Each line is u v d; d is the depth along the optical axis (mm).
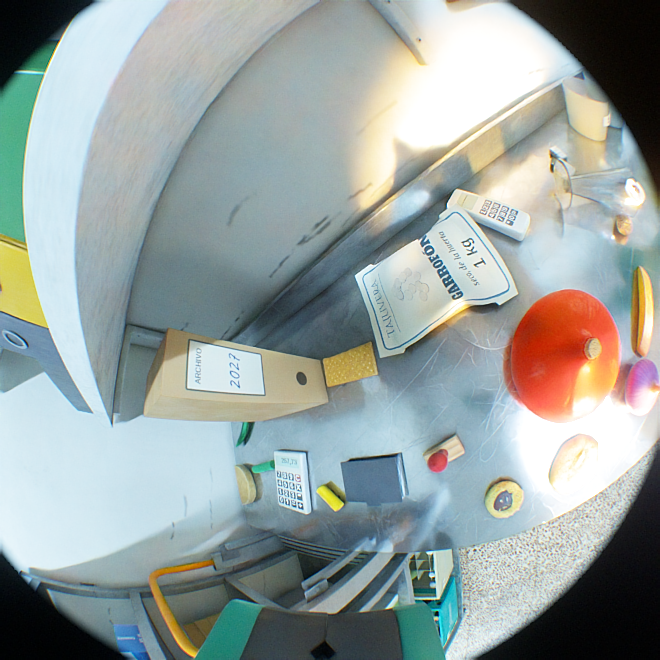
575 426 106
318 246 455
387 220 382
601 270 101
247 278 493
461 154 256
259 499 501
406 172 324
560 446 116
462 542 156
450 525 186
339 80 180
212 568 342
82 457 312
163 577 233
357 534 284
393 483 271
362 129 252
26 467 152
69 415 341
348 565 383
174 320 560
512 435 181
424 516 223
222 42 51
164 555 291
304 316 564
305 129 245
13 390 214
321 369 473
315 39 122
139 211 175
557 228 165
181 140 178
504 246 244
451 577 378
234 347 339
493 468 183
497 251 253
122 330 460
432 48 110
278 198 342
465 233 284
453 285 279
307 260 485
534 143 170
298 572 472
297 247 447
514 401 195
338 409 415
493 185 259
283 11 54
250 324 602
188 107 109
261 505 488
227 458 638
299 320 574
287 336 594
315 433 438
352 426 380
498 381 221
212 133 221
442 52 111
